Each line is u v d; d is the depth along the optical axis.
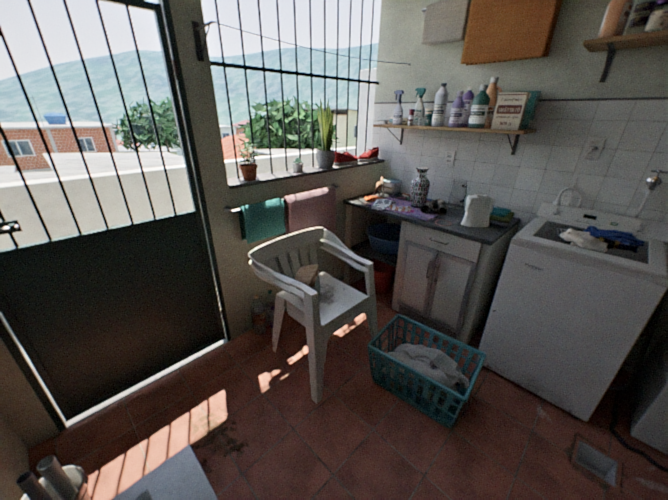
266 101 1.854
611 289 1.304
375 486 1.293
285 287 1.597
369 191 2.737
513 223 1.960
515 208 2.067
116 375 1.622
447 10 1.911
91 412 1.594
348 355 1.989
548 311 1.514
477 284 1.861
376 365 1.799
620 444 1.468
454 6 1.878
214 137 1.587
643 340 1.783
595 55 1.574
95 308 1.448
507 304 1.654
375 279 2.605
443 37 1.976
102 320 1.487
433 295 2.103
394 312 2.423
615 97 1.567
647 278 1.210
